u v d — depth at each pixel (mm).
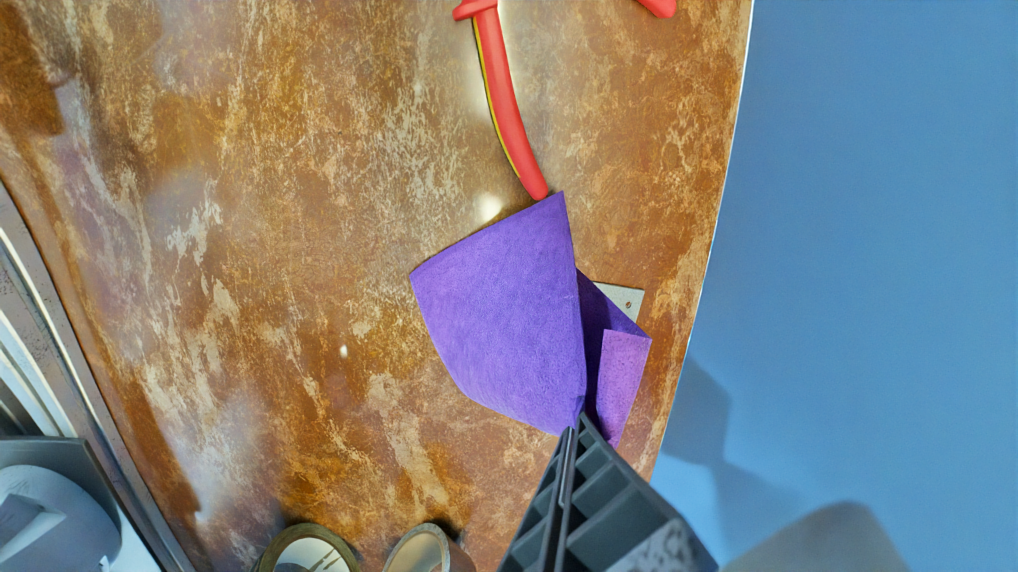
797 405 188
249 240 230
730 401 251
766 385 215
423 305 251
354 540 359
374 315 263
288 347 264
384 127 216
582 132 231
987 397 87
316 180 222
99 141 185
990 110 85
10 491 210
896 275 126
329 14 188
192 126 196
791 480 189
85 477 238
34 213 192
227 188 215
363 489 330
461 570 317
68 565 221
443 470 331
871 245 139
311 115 207
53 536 216
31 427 251
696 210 261
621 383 150
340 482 324
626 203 253
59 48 160
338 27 191
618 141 236
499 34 186
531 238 220
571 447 132
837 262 161
